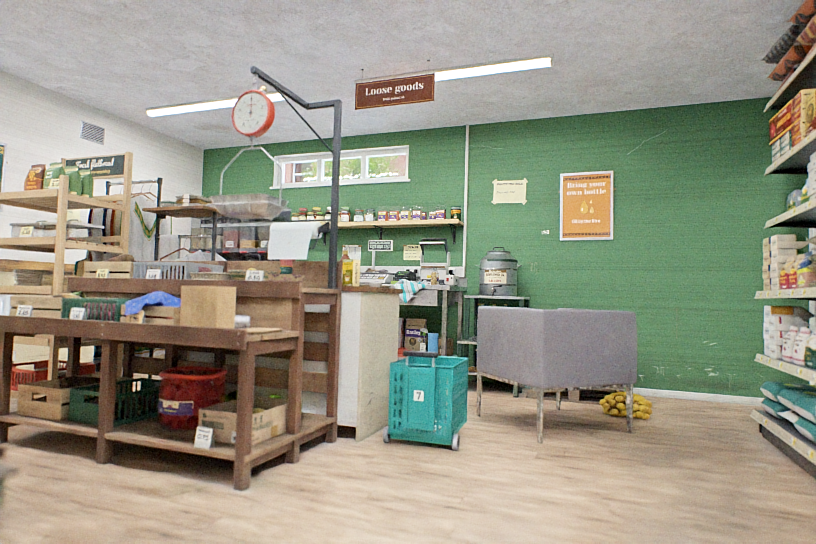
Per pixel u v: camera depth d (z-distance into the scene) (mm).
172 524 1668
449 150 4953
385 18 3065
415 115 4685
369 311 2762
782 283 2709
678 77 3747
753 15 2923
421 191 5032
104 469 2159
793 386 2799
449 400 2562
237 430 1979
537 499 1965
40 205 3286
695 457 2568
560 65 3610
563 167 4573
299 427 2328
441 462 2375
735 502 1992
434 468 2289
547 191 4611
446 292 4279
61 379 2708
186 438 2184
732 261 4081
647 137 4345
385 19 3076
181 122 5065
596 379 2874
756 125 4071
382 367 2939
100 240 3313
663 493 2065
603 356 2893
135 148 5122
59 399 2413
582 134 4530
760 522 1814
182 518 1715
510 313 3017
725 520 1822
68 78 4077
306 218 5361
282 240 2601
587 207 4478
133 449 2438
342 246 5303
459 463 2368
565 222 4537
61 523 1656
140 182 3627
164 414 2304
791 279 2588
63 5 3023
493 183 4786
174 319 2174
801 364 2487
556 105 4350
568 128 4575
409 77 3629
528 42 3301
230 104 4376
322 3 2926
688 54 3399
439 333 4895
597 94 4095
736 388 4028
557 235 4561
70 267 4484
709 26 3051
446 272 4640
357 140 5307
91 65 3827
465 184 4851
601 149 4468
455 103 4369
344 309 2726
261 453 2055
